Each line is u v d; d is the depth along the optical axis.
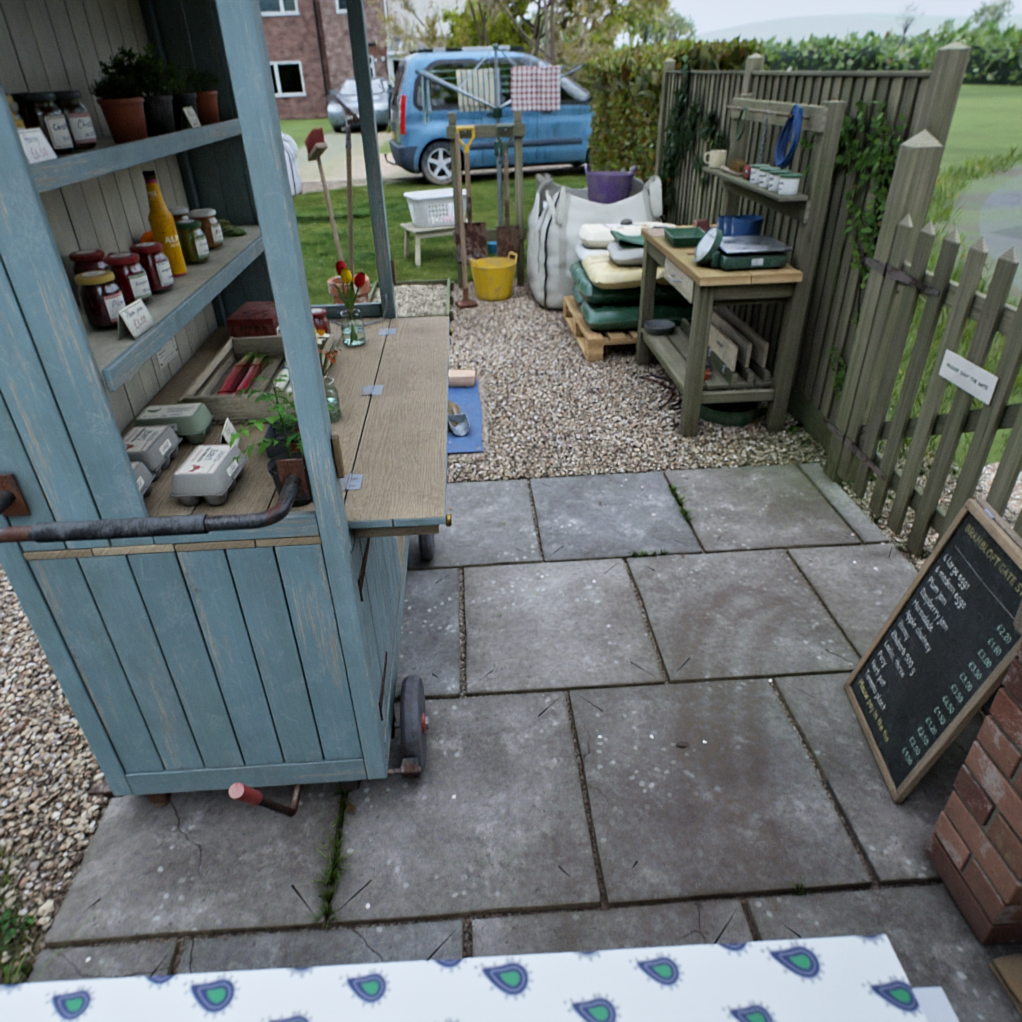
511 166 11.621
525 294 5.902
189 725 1.543
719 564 2.640
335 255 7.236
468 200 5.677
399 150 11.159
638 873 1.643
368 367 2.048
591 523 2.907
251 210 2.276
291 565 1.335
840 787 1.819
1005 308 2.095
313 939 1.541
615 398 3.994
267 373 2.003
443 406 1.794
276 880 1.654
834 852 1.671
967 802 1.497
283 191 1.000
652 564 2.653
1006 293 2.075
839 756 1.900
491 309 5.543
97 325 1.354
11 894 1.645
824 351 3.336
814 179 2.963
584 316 4.565
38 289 1.055
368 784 1.871
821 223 3.051
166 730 1.542
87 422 1.167
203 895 1.629
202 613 1.383
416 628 2.390
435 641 2.333
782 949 0.736
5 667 2.300
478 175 12.578
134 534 1.109
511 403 3.974
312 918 1.577
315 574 1.349
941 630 1.755
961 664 1.662
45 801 1.859
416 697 1.799
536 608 2.461
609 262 4.439
